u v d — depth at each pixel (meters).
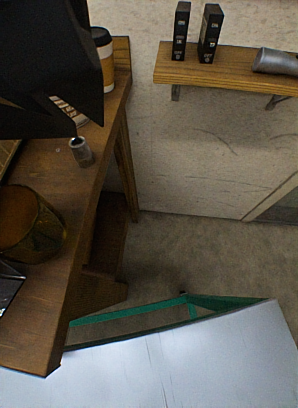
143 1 0.316
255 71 0.306
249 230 1.170
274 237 1.144
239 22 0.326
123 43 0.369
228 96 0.472
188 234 1.168
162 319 0.959
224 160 0.708
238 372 0.215
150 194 1.037
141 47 0.391
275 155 0.642
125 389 0.210
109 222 0.957
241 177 0.791
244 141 0.606
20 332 0.192
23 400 0.204
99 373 0.218
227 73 0.308
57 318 0.199
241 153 0.660
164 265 1.087
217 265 1.079
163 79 0.317
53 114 0.090
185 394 0.207
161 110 0.542
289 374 0.211
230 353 0.225
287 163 0.669
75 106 0.067
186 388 0.209
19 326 0.194
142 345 0.232
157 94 0.495
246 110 0.501
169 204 1.123
